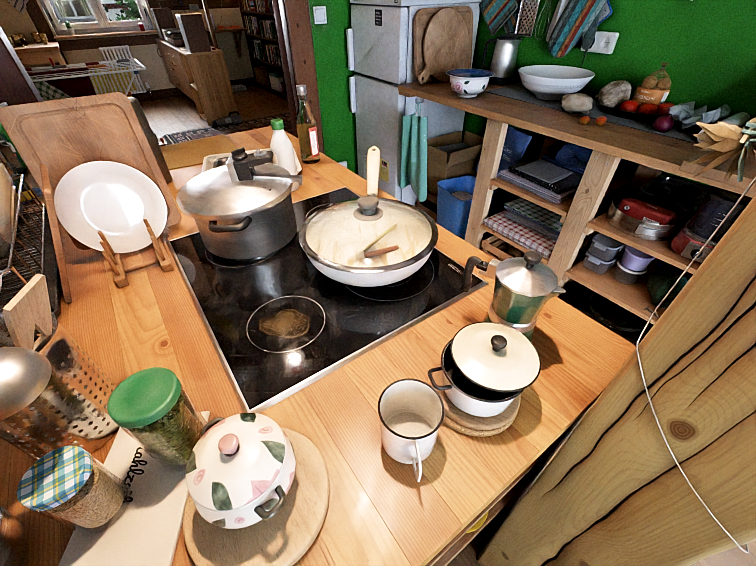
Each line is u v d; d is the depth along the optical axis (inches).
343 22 84.05
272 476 14.29
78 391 17.23
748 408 13.46
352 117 98.84
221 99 175.27
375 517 16.57
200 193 28.94
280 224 30.99
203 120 185.18
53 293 28.57
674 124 54.74
